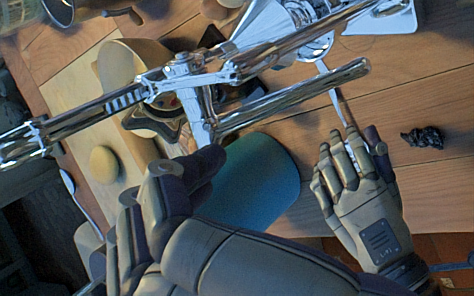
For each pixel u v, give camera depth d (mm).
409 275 460
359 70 429
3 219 5719
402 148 638
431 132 588
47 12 815
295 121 744
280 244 140
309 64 688
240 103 810
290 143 768
